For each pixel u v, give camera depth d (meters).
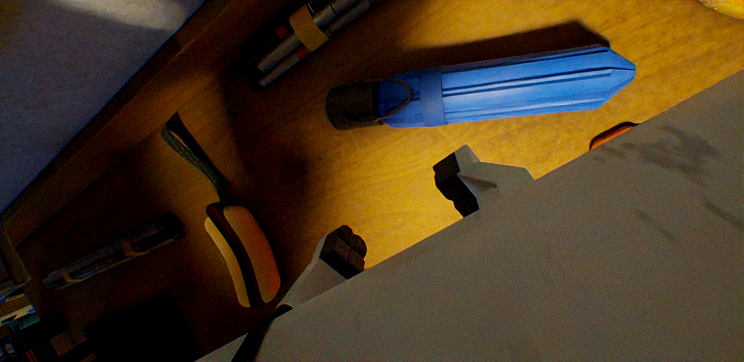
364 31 0.286
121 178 0.469
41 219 0.555
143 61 0.300
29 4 0.195
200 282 0.452
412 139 0.291
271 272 0.354
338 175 0.329
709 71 0.207
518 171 0.067
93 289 0.570
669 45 0.212
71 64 0.260
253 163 0.368
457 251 0.051
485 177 0.075
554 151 0.250
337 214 0.340
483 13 0.248
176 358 0.506
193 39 0.275
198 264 0.445
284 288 0.392
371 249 0.333
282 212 0.368
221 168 0.389
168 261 0.469
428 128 0.284
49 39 0.227
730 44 0.201
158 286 0.493
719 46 0.203
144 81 0.308
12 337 0.573
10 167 0.372
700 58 0.207
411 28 0.271
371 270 0.067
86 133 0.362
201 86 0.362
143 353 0.452
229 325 0.448
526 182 0.062
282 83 0.330
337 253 0.112
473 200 0.092
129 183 0.464
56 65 0.253
